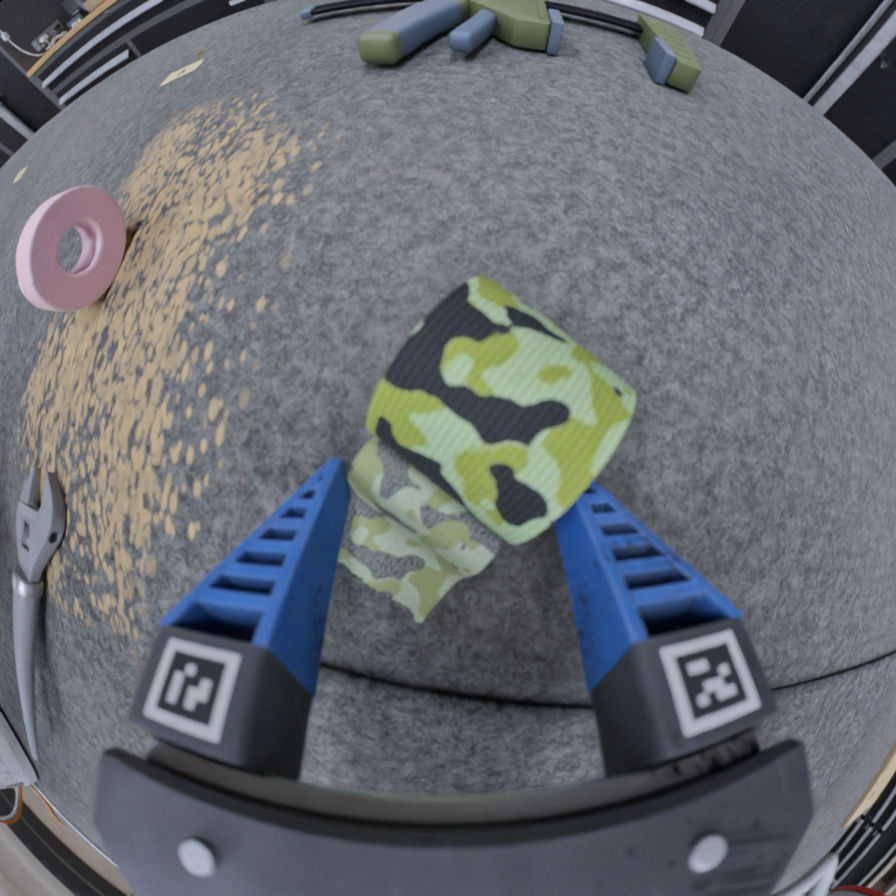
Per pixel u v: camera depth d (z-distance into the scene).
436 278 0.136
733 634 0.051
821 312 0.132
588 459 0.076
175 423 0.135
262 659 0.053
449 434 0.082
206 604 0.062
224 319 0.137
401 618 0.129
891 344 0.130
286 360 0.135
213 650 0.052
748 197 0.137
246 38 0.156
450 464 0.086
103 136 0.155
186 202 0.142
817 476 0.128
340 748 0.121
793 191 0.137
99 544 0.133
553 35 0.126
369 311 0.136
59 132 0.167
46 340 0.142
